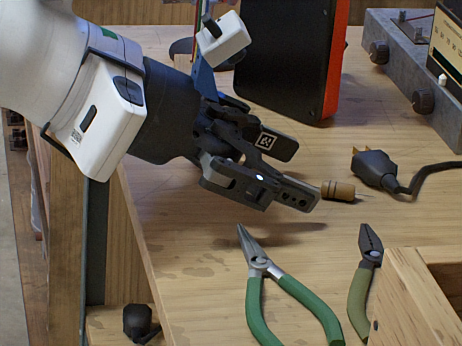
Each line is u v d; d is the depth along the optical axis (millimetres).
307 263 935
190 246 943
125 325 1428
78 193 1516
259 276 900
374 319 447
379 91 1236
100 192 1421
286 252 947
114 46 909
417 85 1197
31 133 1886
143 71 903
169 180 1034
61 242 1544
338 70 1140
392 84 1255
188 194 1015
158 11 1424
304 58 1126
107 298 1599
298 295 883
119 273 1584
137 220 973
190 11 1432
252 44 1161
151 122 921
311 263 936
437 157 1115
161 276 902
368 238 965
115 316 1474
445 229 998
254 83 1174
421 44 1238
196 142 936
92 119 881
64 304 1590
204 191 1022
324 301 891
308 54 1122
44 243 1617
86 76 890
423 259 432
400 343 421
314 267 931
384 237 979
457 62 1115
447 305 406
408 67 1217
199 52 934
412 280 418
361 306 876
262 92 1172
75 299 1589
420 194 1049
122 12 1415
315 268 930
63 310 1594
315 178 1059
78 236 1545
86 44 895
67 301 1588
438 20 1150
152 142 930
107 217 1438
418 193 1050
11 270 2447
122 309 1489
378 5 1478
